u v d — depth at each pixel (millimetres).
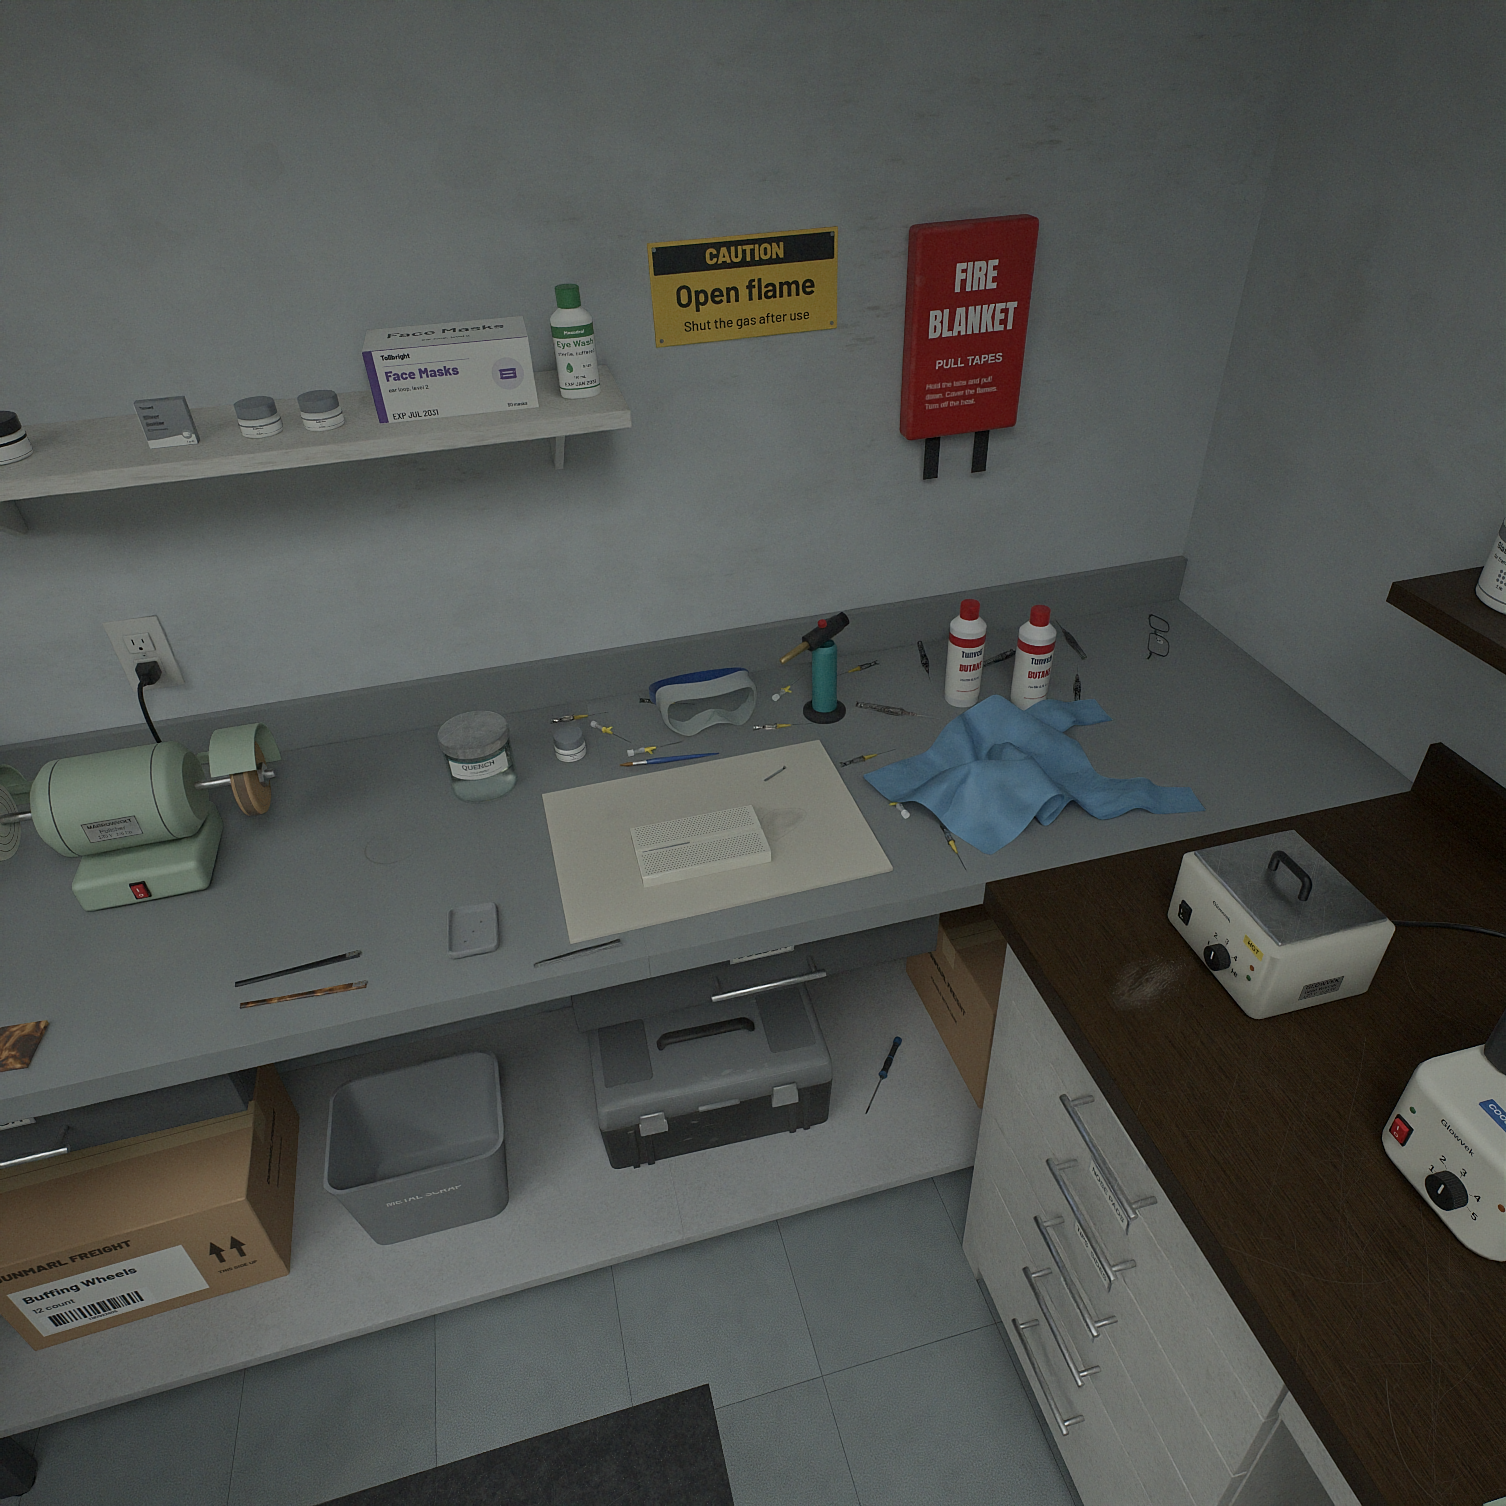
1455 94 1238
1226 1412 1048
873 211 1417
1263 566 1687
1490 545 1293
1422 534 1385
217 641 1519
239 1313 1631
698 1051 1775
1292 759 1522
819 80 1314
